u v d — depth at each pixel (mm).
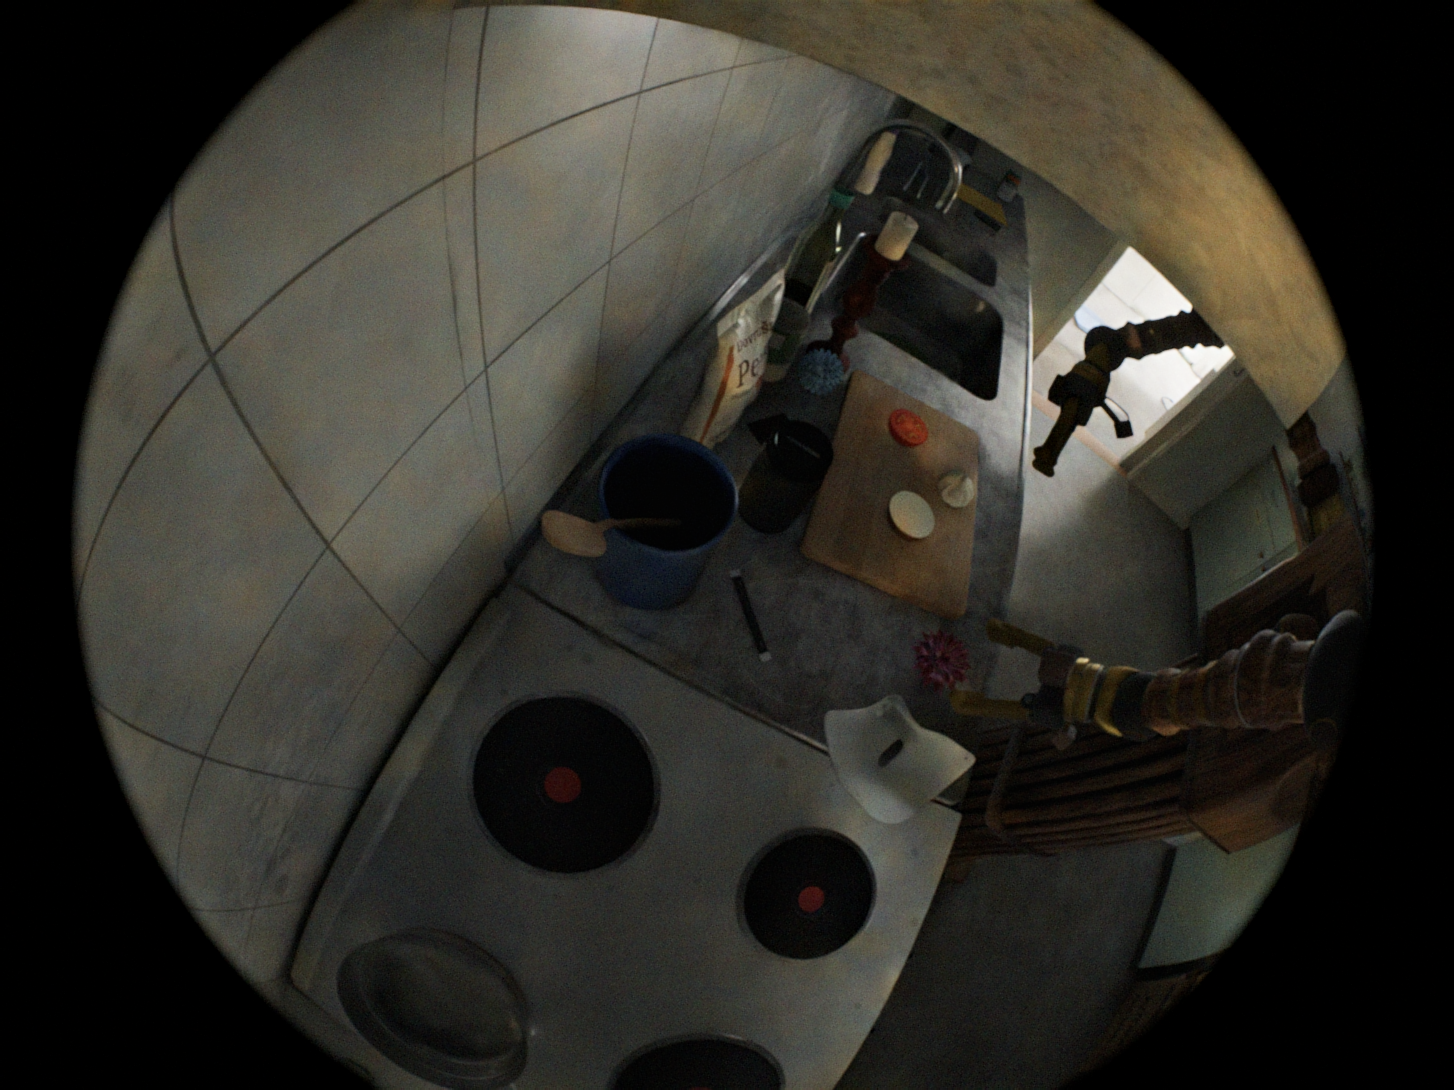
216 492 152
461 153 186
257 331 139
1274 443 1735
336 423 215
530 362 381
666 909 458
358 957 302
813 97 594
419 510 335
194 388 119
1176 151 76
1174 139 73
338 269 165
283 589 222
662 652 580
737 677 589
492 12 128
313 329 170
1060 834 702
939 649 641
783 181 744
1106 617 1998
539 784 482
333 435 217
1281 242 66
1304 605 365
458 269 242
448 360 282
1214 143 61
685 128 364
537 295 335
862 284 713
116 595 98
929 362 1186
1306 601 361
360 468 251
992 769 914
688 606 613
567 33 178
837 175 1158
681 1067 362
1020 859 1432
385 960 339
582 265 367
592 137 269
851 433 767
